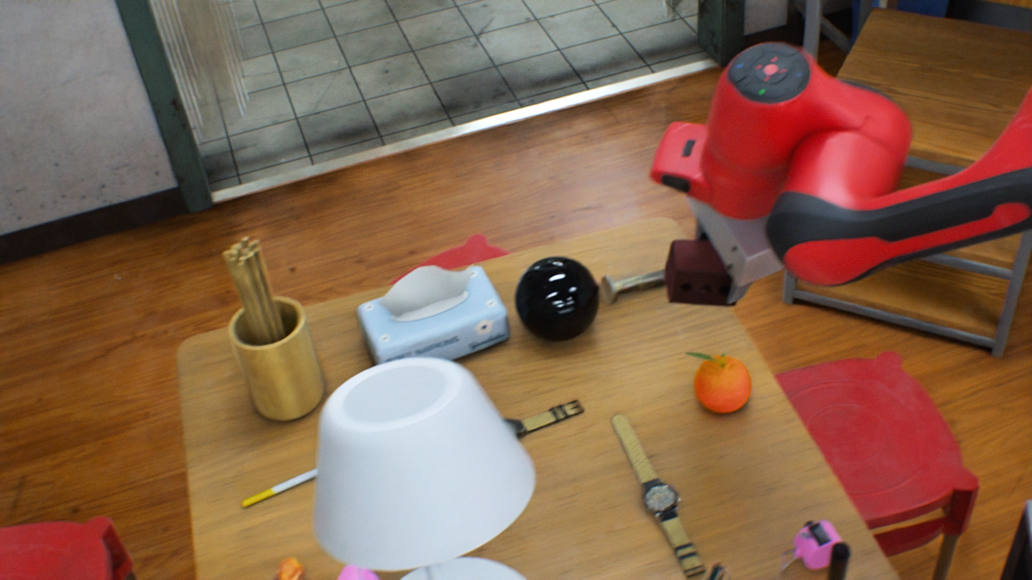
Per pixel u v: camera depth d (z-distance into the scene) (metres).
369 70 3.471
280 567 1.265
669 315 1.532
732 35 3.254
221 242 2.927
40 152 2.788
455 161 3.097
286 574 1.260
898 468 1.662
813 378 1.802
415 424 0.928
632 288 1.551
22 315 2.785
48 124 2.750
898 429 1.714
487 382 1.471
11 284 2.875
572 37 3.513
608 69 3.365
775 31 3.305
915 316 2.465
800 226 0.966
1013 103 2.276
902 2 2.934
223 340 1.567
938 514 2.156
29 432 2.498
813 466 1.332
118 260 2.909
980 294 2.478
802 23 3.320
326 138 3.226
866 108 1.000
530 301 1.465
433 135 3.190
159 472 2.387
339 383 1.491
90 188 2.895
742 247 1.139
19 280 2.884
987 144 2.187
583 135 3.136
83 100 2.743
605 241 1.652
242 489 1.375
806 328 2.538
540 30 3.559
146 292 2.809
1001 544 2.095
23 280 2.882
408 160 3.118
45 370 2.637
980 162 0.886
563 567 1.260
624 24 3.544
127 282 2.843
